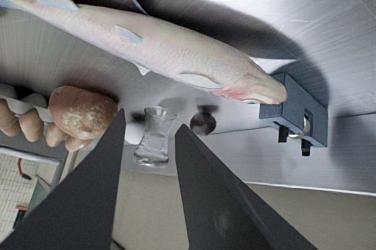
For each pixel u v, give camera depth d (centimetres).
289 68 19.3
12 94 39.0
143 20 15.4
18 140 74.1
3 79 37.2
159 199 59.5
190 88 26.8
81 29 16.4
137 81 27.9
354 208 26.1
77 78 30.7
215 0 14.2
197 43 15.4
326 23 14.1
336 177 24.2
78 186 6.3
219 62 15.6
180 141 12.7
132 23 15.4
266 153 32.2
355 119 24.5
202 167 10.6
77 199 6.0
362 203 25.6
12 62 29.8
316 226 28.6
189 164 11.6
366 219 24.9
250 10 14.4
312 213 29.4
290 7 13.6
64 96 32.7
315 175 26.0
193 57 15.4
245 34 16.5
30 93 41.9
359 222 25.3
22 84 37.8
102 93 34.3
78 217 5.5
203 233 10.1
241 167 35.0
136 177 74.3
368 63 16.7
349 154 23.9
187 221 11.2
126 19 15.5
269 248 7.3
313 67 18.5
